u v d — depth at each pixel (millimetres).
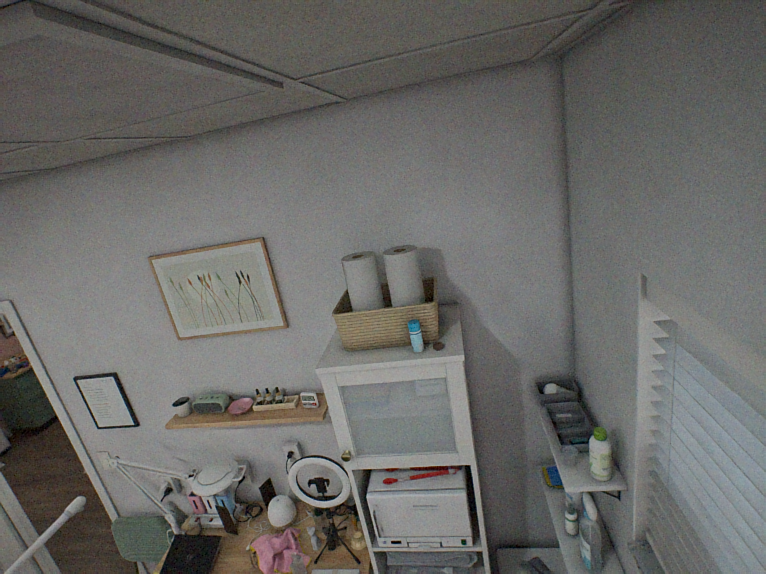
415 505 1445
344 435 1372
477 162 1395
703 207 652
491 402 1704
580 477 1216
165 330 1825
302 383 1812
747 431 705
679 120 685
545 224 1431
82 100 625
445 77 1303
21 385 4726
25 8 328
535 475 1797
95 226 1699
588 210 1198
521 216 1434
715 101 591
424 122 1377
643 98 793
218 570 1768
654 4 712
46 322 1913
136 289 1774
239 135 1483
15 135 779
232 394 1891
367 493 1481
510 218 1442
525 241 1461
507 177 1397
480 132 1361
